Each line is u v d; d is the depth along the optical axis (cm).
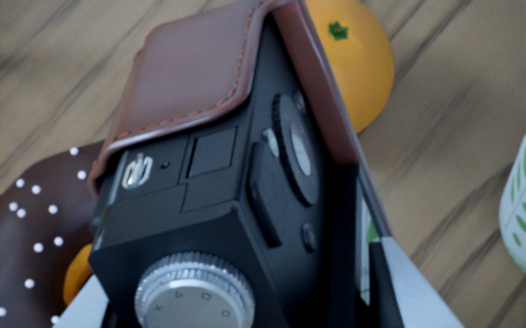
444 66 43.4
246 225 15.1
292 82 19.8
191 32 19.3
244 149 16.0
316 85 20.2
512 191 38.6
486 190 41.6
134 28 43.1
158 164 16.5
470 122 42.6
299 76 20.1
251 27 18.7
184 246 15.1
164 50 19.1
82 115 41.6
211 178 15.6
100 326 15.5
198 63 18.2
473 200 41.4
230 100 16.9
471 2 44.6
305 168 18.6
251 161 16.0
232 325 15.1
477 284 40.3
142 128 17.2
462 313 39.8
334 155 20.9
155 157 16.7
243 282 15.1
